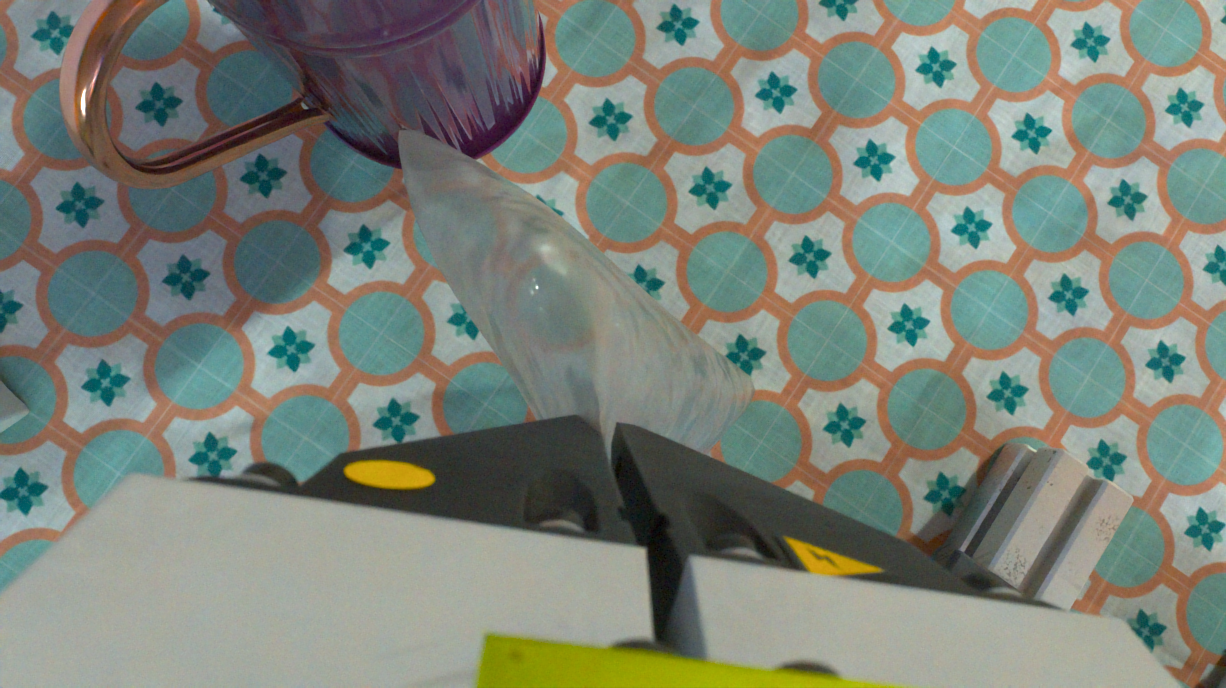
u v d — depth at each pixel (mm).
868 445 329
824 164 337
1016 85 346
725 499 84
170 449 311
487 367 321
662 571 70
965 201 340
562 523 63
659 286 328
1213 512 336
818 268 333
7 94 317
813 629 53
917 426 331
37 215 314
